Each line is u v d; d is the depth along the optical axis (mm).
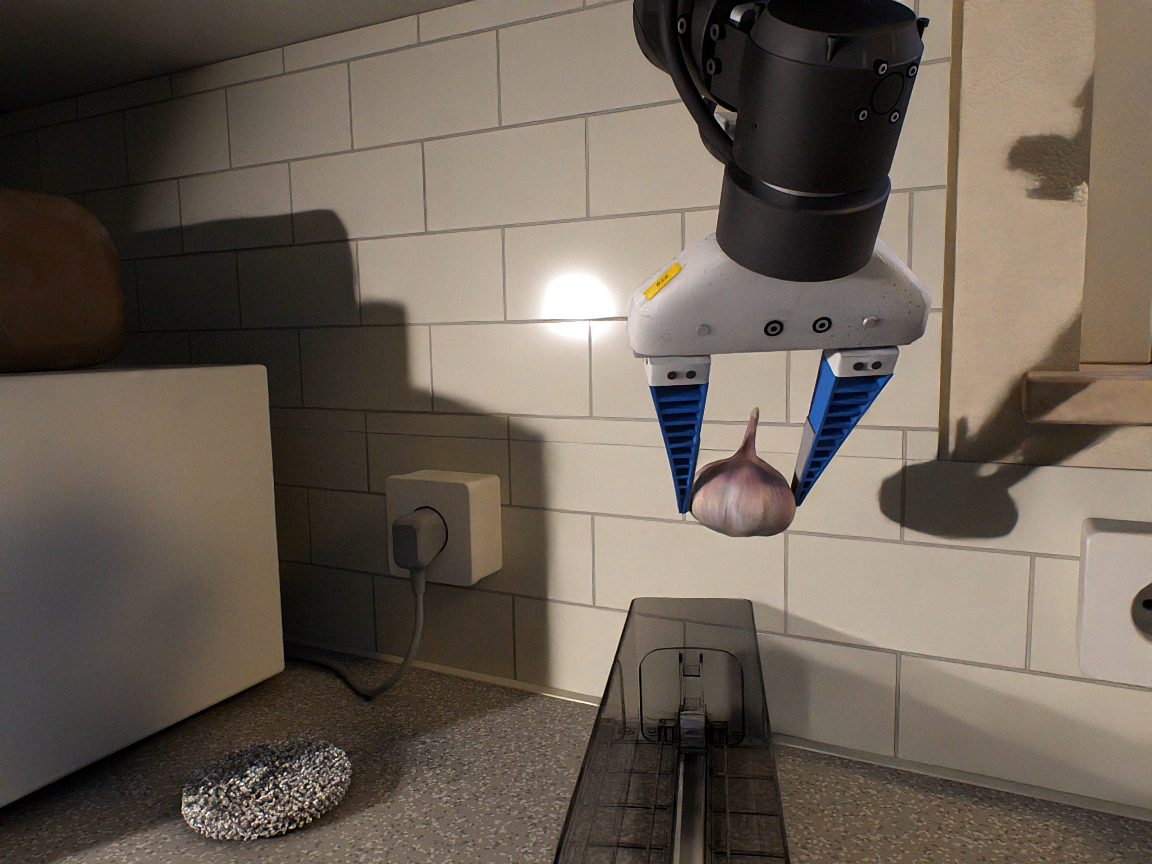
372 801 510
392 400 711
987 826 474
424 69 660
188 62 765
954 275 509
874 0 283
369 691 649
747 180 309
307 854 459
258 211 759
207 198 788
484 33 631
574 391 630
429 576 655
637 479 614
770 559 574
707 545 594
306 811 485
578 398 629
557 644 662
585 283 616
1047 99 477
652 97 576
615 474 621
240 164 763
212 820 474
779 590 573
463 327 670
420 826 483
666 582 612
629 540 622
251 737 595
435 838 471
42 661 504
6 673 485
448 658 714
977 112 494
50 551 506
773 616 577
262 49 734
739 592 587
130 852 463
